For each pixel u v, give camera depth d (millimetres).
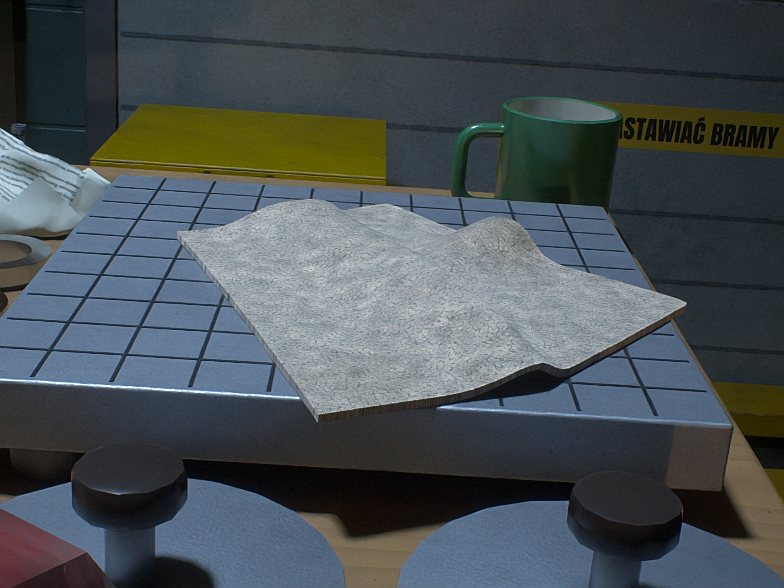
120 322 512
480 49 2348
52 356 475
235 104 2385
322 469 506
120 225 637
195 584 385
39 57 2506
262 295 544
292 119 2238
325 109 2389
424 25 2331
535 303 559
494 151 2419
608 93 2379
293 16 2325
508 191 797
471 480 506
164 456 374
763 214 2467
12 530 90
